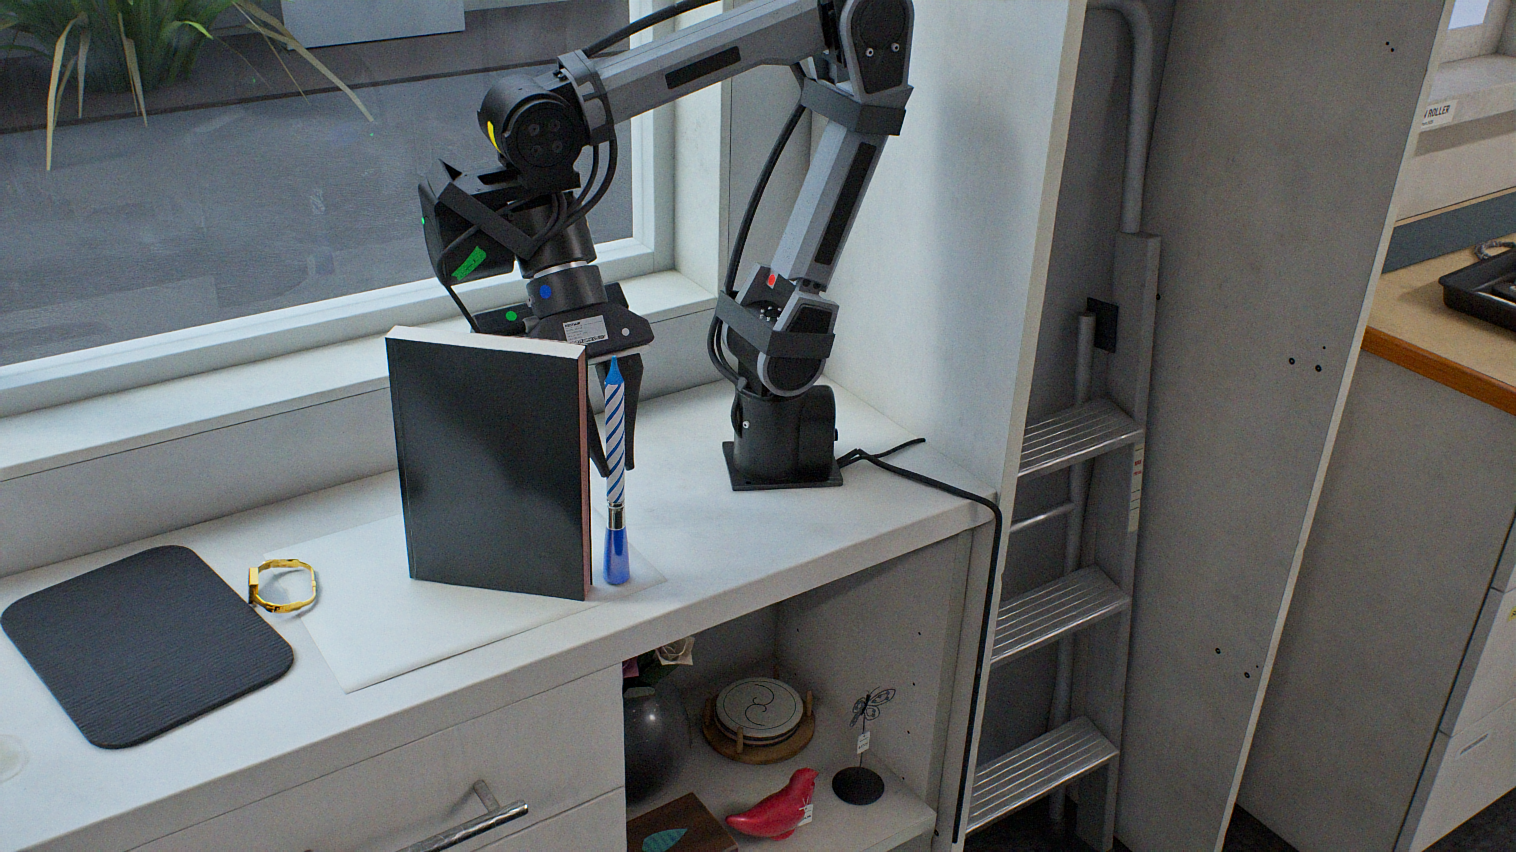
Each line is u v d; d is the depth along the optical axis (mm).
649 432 1280
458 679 962
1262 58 1447
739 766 1442
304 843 937
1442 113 1674
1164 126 1578
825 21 1032
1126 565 1714
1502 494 1565
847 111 1070
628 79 976
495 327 1054
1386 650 1751
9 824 831
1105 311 1624
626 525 1141
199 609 1015
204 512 1125
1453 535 1630
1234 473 1621
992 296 1150
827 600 1468
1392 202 1367
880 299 1284
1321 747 1881
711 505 1172
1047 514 1700
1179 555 1729
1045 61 1032
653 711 1328
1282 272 1493
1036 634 1640
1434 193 1996
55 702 928
